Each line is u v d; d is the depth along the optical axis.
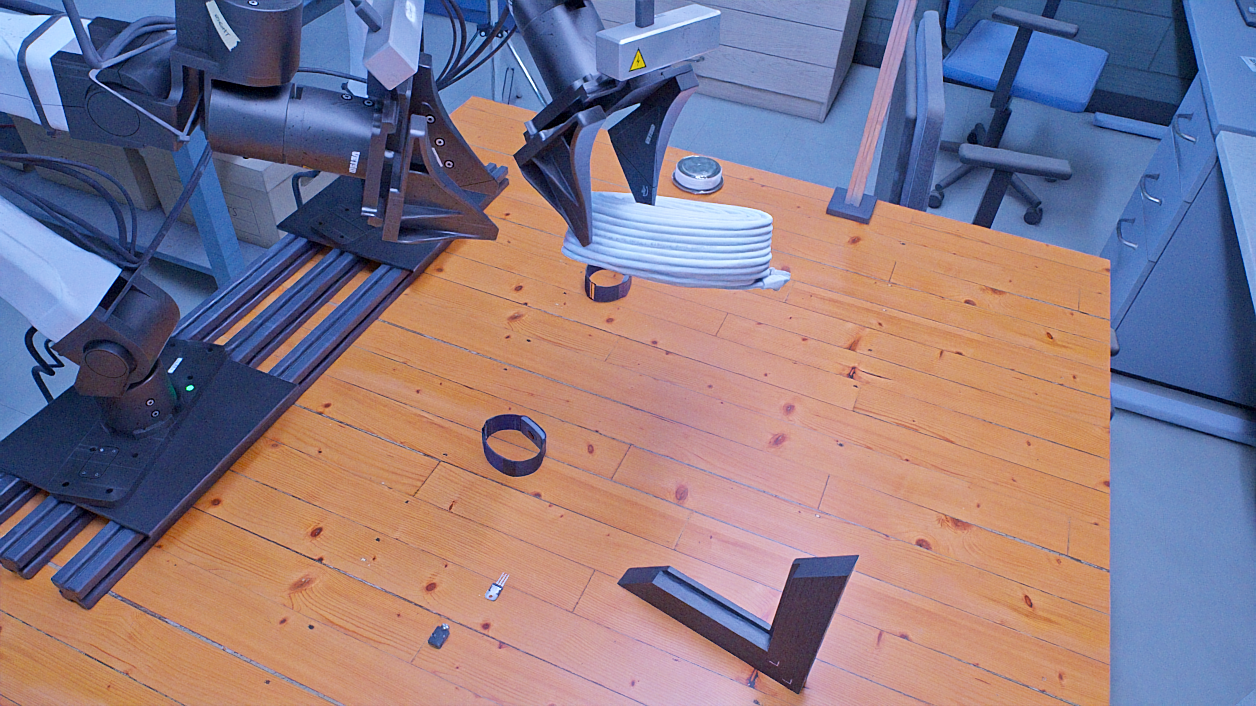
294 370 0.880
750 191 1.224
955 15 2.571
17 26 0.556
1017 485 0.856
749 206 1.196
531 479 0.831
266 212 2.128
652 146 0.658
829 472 0.856
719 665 0.703
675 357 0.966
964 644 0.727
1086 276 1.116
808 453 0.873
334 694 0.670
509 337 0.977
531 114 1.355
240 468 0.824
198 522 0.777
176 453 0.787
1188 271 2.067
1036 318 1.048
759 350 0.982
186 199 0.756
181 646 0.692
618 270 0.654
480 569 0.757
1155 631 1.771
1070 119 3.408
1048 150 3.217
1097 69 2.686
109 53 0.542
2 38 0.545
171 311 0.752
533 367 0.943
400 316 0.993
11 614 0.704
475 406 0.897
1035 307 1.064
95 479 0.750
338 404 0.890
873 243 1.146
